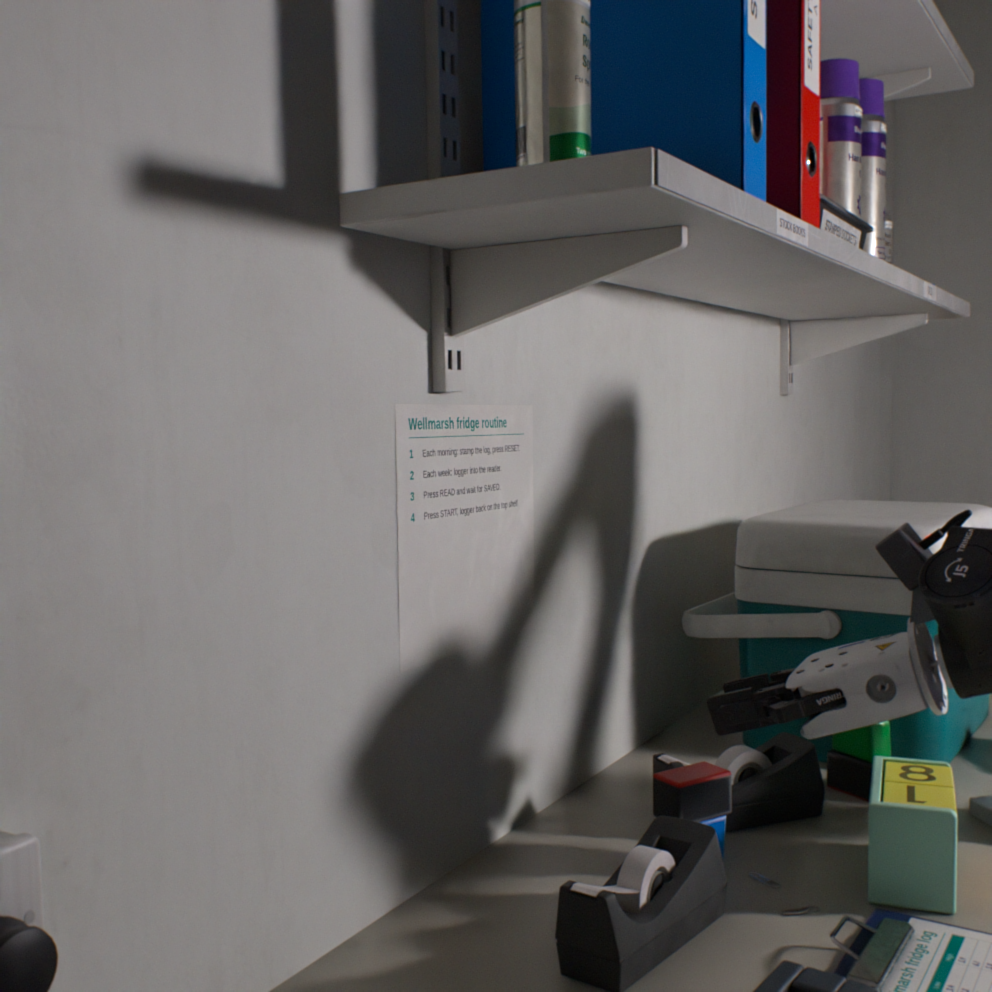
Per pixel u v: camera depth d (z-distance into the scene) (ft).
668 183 2.104
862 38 4.586
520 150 2.373
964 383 7.434
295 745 2.424
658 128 2.645
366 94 2.579
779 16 2.953
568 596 3.531
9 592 1.810
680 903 2.505
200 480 2.164
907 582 2.711
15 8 1.792
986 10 7.192
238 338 2.242
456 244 2.730
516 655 3.253
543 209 2.274
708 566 4.625
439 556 2.880
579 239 2.628
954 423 7.485
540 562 3.365
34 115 1.827
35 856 1.751
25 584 1.835
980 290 7.339
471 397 3.005
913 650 2.688
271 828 2.364
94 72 1.926
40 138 1.838
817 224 3.083
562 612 3.498
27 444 1.831
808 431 5.884
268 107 2.300
